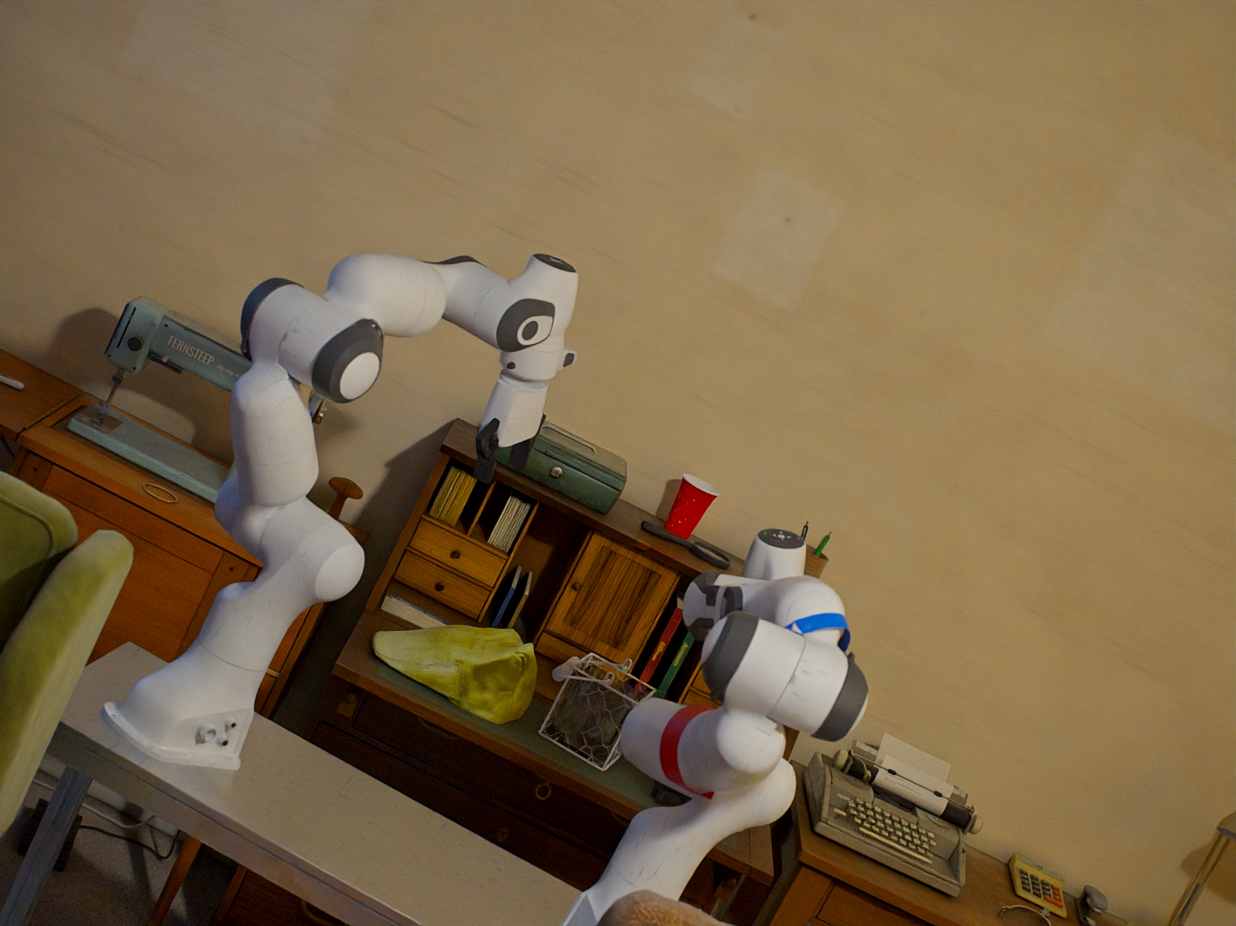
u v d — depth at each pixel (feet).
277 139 14.104
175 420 14.469
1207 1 13.693
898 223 14.039
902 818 13.752
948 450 14.292
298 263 14.245
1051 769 14.658
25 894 11.578
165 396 14.442
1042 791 14.689
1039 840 14.753
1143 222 13.969
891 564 14.446
